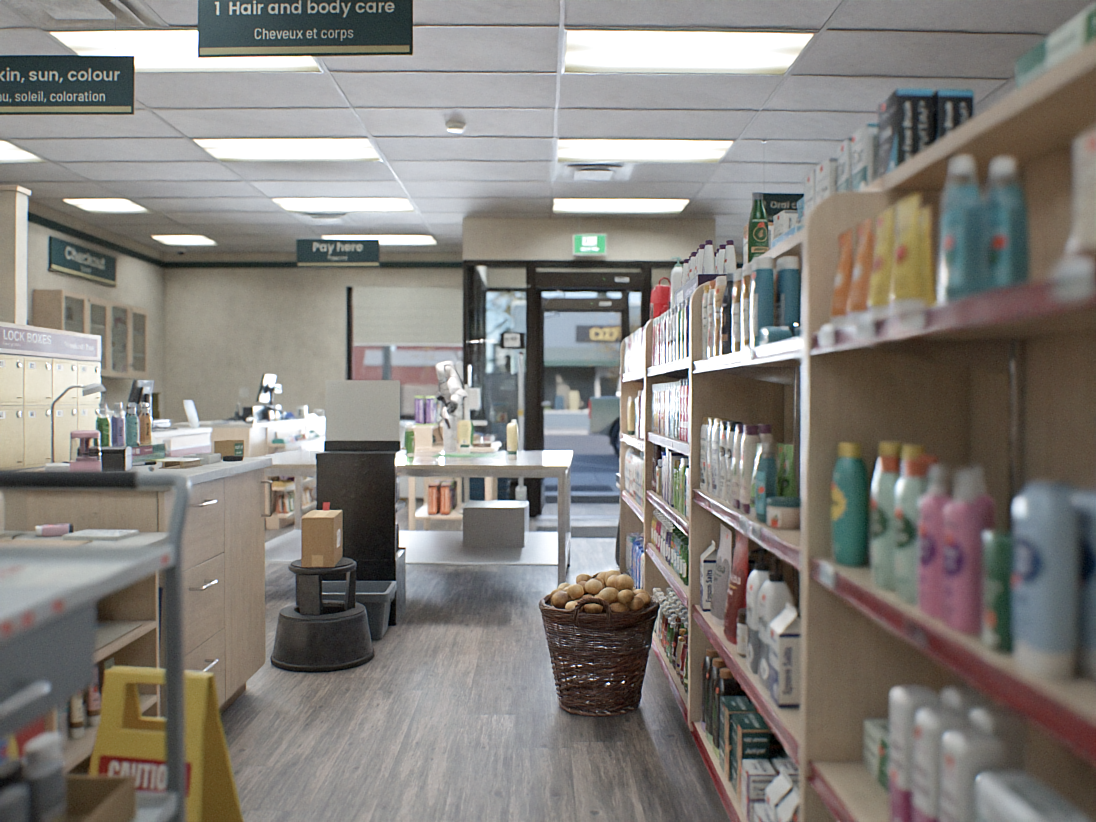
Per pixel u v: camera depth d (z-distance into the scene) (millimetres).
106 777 1301
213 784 1801
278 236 9793
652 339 4040
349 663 3834
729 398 2858
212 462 3212
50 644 992
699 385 2857
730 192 7683
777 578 2027
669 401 3533
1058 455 1333
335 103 5368
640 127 5848
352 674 3754
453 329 10836
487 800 2572
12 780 1143
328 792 2616
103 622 2452
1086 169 837
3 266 4471
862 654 1616
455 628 4522
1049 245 1357
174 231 9474
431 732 3101
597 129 5895
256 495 3443
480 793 2618
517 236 8746
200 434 6345
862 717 1617
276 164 6772
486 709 3336
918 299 1268
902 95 1721
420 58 4657
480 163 6758
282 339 10815
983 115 1252
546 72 4851
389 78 4948
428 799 2576
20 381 3847
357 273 10822
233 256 10802
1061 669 899
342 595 4243
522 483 8444
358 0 3018
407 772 2764
